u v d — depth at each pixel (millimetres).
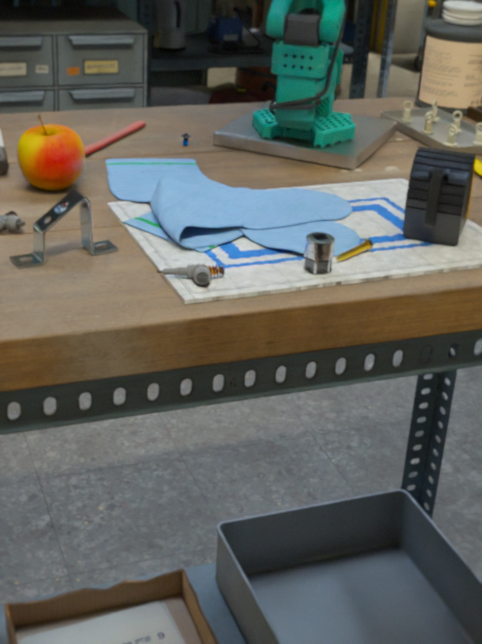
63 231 838
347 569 1508
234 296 739
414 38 5986
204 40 3565
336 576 1493
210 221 827
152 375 730
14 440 2159
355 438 2239
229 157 1044
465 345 822
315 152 1033
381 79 3478
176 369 721
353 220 886
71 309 709
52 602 1363
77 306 714
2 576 1778
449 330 793
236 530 1449
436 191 802
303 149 1037
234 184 968
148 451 2150
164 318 705
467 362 831
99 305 717
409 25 5939
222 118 1174
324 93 1007
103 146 1043
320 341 754
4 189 922
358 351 786
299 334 745
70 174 905
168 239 818
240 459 2142
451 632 1401
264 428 2255
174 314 711
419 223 835
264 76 4728
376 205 924
